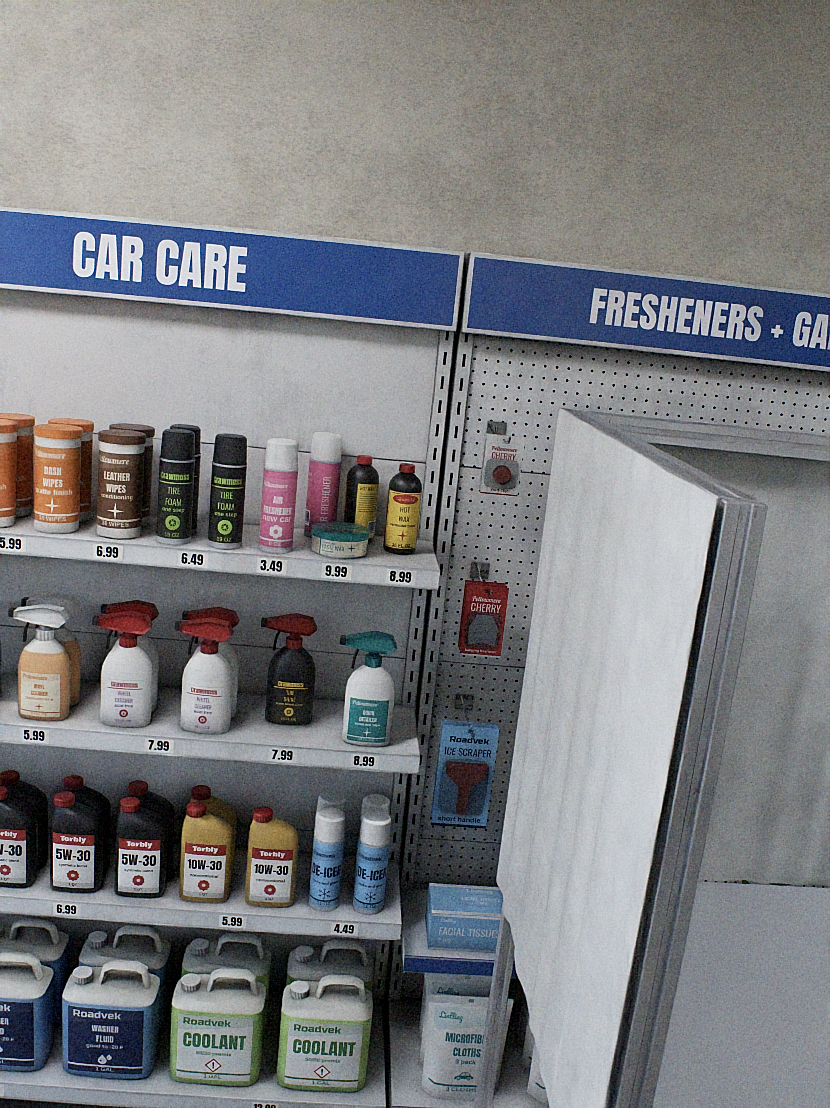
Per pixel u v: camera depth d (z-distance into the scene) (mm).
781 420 2203
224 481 1937
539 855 1532
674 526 1033
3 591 2214
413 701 2306
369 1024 2141
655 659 1061
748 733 1875
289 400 2146
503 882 1829
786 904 1883
